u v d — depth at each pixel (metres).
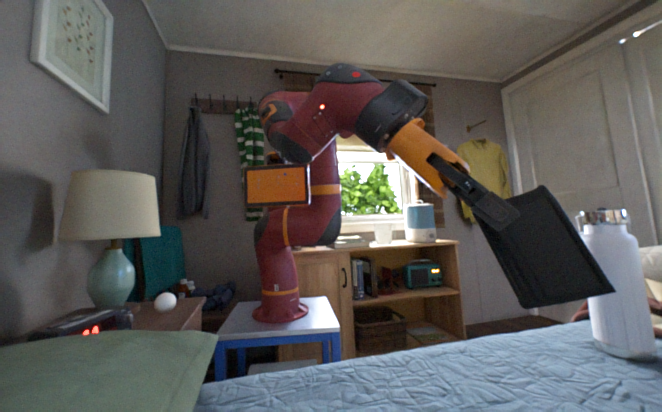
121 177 0.726
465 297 2.066
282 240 0.823
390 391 0.380
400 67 2.169
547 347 0.486
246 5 1.499
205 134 1.724
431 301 1.885
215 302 1.254
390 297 1.539
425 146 0.319
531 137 2.175
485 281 2.124
